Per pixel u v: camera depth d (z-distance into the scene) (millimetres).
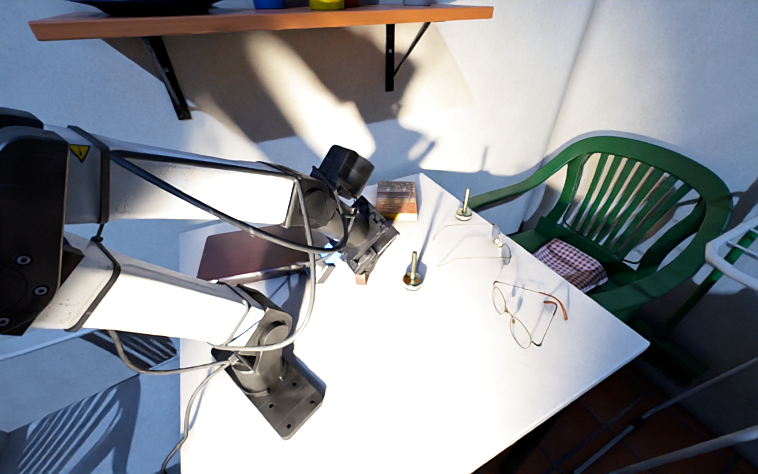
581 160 1081
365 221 505
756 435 447
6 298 186
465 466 389
